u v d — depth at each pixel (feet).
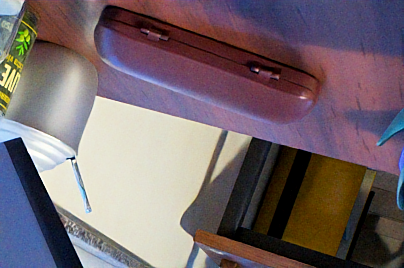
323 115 1.764
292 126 1.933
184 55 1.565
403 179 1.104
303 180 7.859
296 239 7.753
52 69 1.987
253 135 2.148
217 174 6.000
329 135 1.889
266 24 1.404
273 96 1.560
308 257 5.065
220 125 2.179
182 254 5.810
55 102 1.982
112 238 4.287
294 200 7.426
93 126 3.564
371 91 1.519
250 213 7.760
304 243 7.713
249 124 2.060
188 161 5.159
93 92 2.065
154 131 4.350
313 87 1.551
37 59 2.001
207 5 1.423
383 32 1.260
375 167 1.999
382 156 1.889
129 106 3.888
